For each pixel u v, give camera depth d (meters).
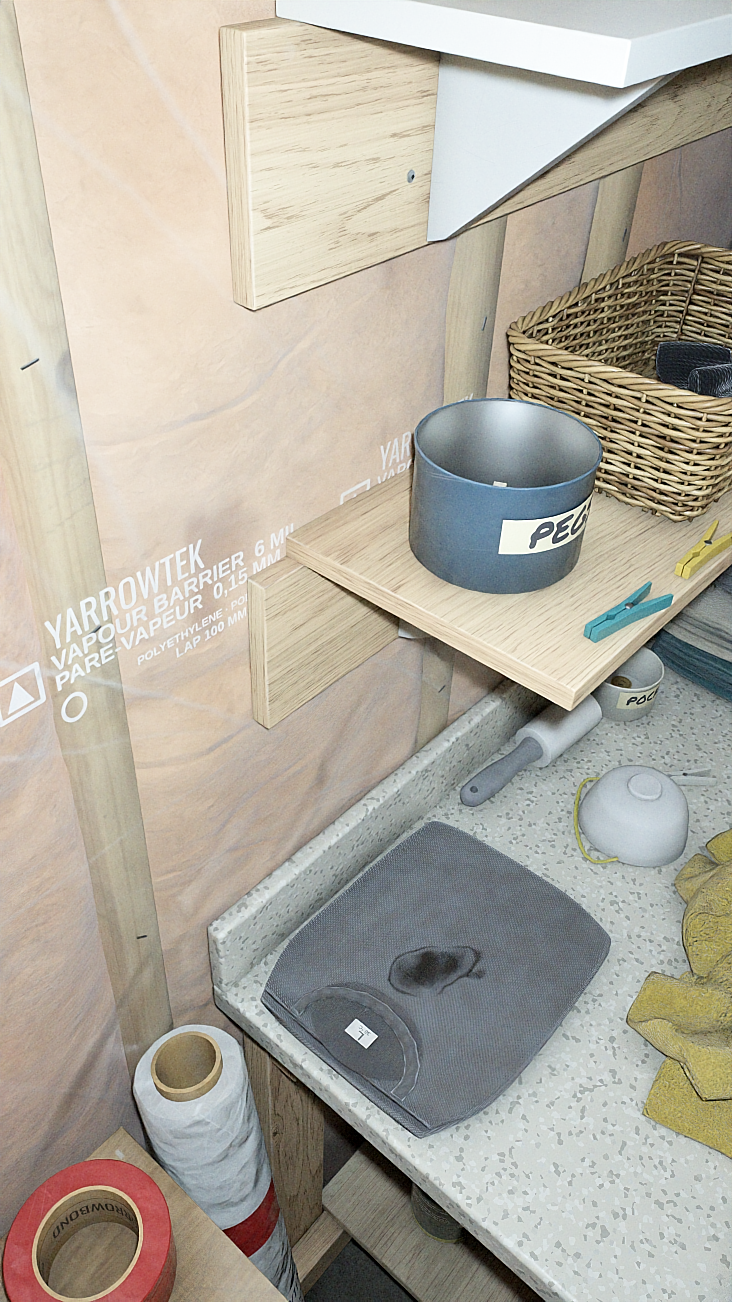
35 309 0.529
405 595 0.713
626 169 0.907
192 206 0.587
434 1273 1.378
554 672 0.656
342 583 0.746
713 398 0.712
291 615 0.785
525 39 0.473
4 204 0.492
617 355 0.947
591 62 0.458
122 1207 0.846
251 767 0.877
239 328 0.638
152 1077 0.915
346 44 0.578
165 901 0.896
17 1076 0.821
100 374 0.592
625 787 1.121
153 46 0.538
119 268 0.578
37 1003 0.802
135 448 0.626
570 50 0.462
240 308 0.632
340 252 0.648
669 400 0.724
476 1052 0.918
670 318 0.988
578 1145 0.884
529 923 1.018
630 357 0.971
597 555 0.757
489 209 0.674
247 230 0.587
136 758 0.789
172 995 1.001
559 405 0.790
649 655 1.305
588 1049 0.951
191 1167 0.928
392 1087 0.890
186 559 0.708
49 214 0.548
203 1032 0.963
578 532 0.710
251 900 0.953
